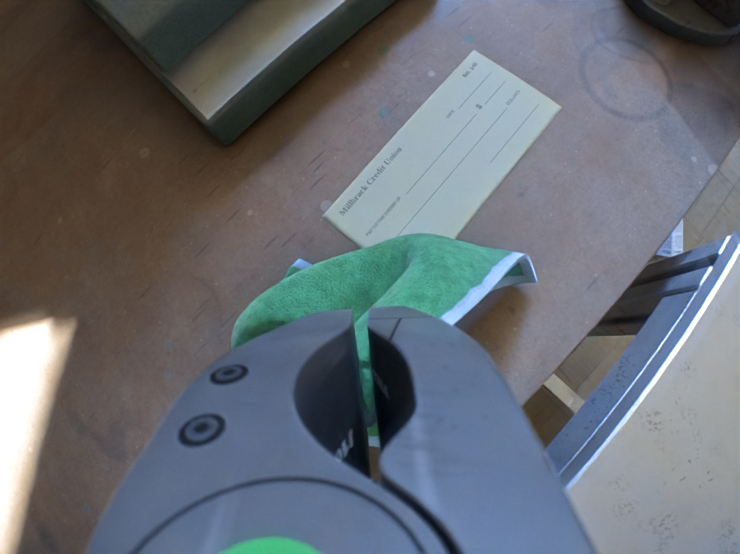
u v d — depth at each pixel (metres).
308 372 0.084
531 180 0.222
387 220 0.228
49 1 0.308
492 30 0.243
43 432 0.231
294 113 0.248
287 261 0.231
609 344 0.991
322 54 0.237
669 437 0.160
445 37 0.245
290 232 0.234
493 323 0.211
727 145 0.211
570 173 0.220
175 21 0.188
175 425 0.063
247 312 0.191
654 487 0.157
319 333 0.101
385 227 0.227
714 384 0.161
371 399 0.126
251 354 0.088
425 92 0.240
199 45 0.223
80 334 0.240
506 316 0.211
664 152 0.215
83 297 0.244
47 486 0.224
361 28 0.254
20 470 0.229
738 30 0.209
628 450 0.162
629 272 0.207
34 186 0.267
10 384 0.241
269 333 0.105
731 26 0.207
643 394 0.166
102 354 0.235
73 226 0.255
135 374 0.230
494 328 0.211
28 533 0.220
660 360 0.172
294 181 0.239
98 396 0.231
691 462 0.156
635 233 0.210
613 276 0.207
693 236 1.007
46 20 0.303
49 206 0.261
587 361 0.991
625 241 0.210
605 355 0.987
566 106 0.228
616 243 0.210
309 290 0.186
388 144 0.236
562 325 0.207
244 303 0.230
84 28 0.291
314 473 0.051
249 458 0.055
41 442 0.230
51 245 0.255
